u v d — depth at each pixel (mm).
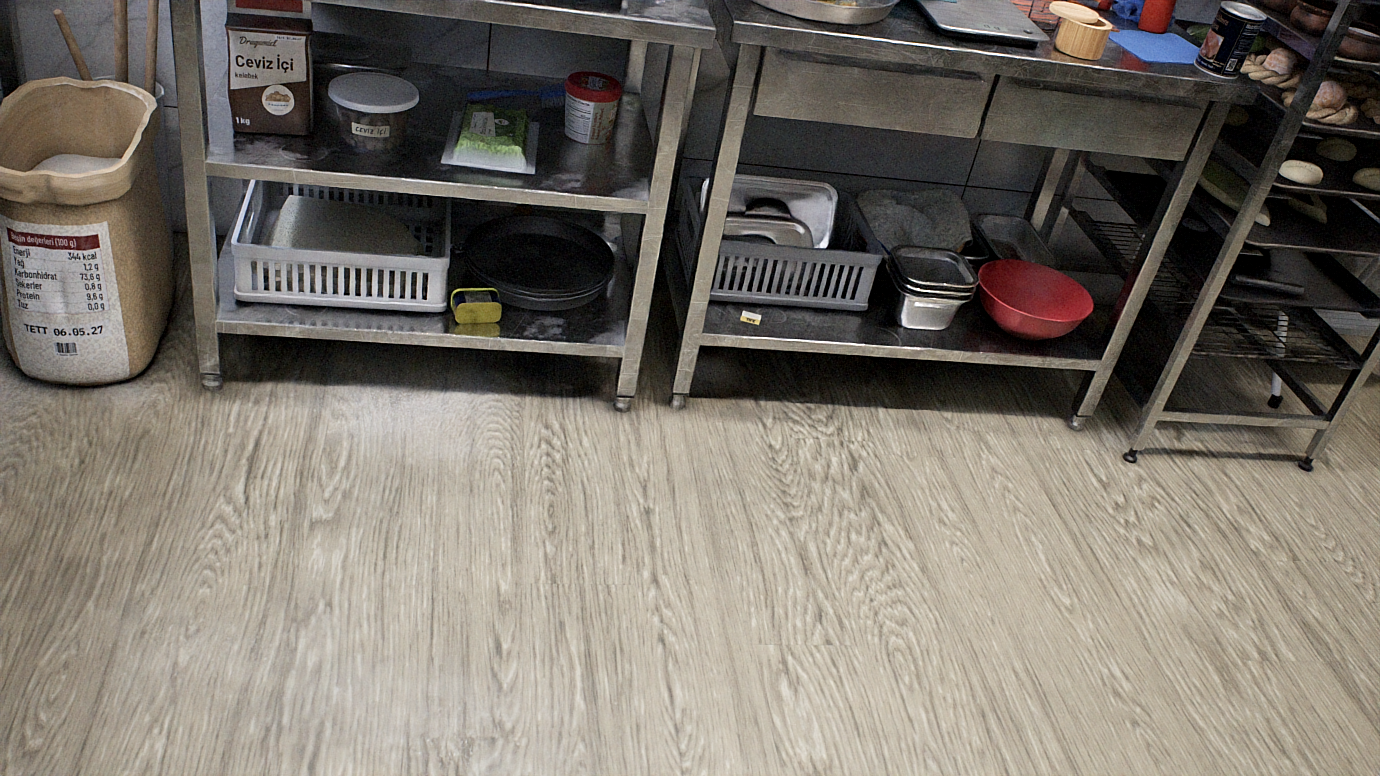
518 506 2209
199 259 2157
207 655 1814
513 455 2327
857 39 2085
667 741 1831
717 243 2315
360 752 1721
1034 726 1985
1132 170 3052
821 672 2001
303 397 2362
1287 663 2220
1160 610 2281
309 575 1982
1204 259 2637
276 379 2394
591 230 2780
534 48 2644
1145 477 2641
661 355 2707
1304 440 2888
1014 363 2600
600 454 2376
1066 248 3166
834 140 2883
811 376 2743
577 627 1990
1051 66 2168
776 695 1943
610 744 1808
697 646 2001
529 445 2361
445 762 1732
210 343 2262
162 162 2523
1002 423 2719
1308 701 2147
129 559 1943
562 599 2036
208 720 1721
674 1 2096
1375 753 2069
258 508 2089
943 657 2079
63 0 2446
